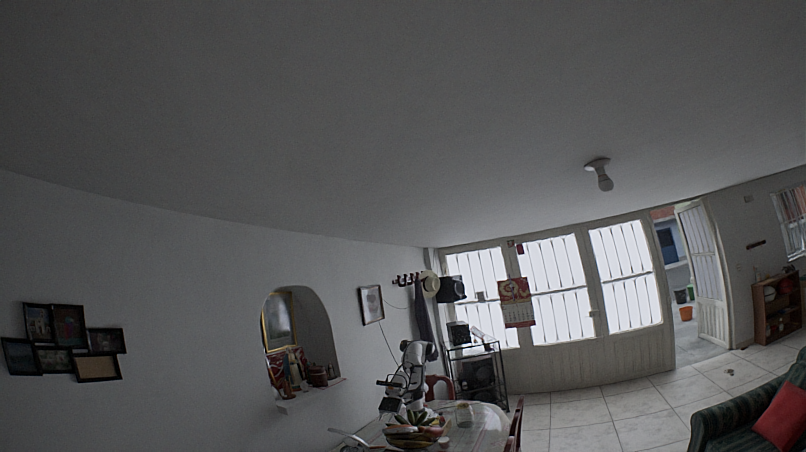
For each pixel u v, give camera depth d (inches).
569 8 11.60
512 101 21.17
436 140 26.81
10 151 9.82
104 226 24.97
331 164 29.19
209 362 32.25
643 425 51.06
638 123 26.04
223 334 37.11
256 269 48.95
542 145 30.37
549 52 15.45
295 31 11.89
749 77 15.35
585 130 27.26
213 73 13.27
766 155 43.99
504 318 118.48
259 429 32.21
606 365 94.19
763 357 49.66
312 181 33.20
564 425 67.93
